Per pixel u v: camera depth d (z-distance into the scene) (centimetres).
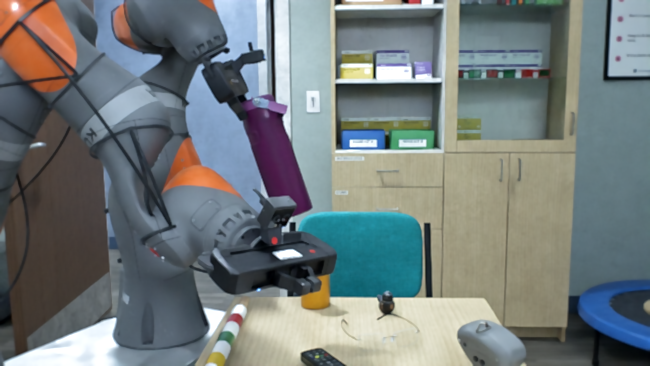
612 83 326.1
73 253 303.2
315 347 122.6
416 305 146.0
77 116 97.1
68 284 297.2
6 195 111.2
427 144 299.4
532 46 323.8
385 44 327.0
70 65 93.7
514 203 295.4
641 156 331.0
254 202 484.1
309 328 132.5
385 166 295.6
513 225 297.0
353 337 120.7
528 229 296.9
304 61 331.6
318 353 114.9
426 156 294.0
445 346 122.5
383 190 297.3
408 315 139.6
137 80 100.7
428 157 294.0
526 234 297.3
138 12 118.1
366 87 330.7
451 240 299.4
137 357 147.0
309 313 141.4
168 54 157.4
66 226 295.5
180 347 152.6
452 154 293.3
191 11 119.2
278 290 389.3
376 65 312.6
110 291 353.0
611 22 320.4
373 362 115.7
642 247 338.1
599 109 328.3
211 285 400.4
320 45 330.0
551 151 291.0
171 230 95.6
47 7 94.5
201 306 163.2
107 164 98.4
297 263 89.5
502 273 300.7
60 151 289.5
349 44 327.8
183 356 147.4
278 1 326.0
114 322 169.5
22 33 91.9
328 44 329.7
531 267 299.6
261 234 91.0
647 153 330.6
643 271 340.0
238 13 463.4
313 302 143.2
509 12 321.8
